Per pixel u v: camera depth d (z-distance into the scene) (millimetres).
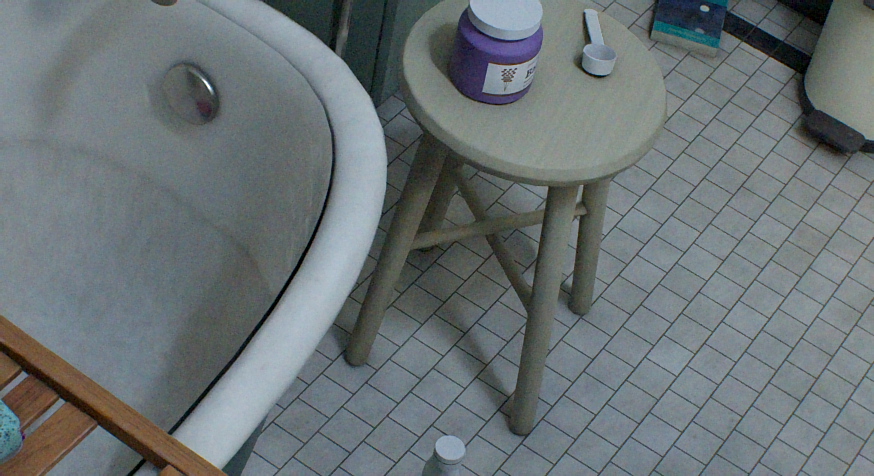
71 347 2114
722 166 2737
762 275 2594
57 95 2044
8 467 1456
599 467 2318
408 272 2495
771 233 2655
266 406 1573
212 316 2067
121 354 2109
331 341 2393
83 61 2012
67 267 2140
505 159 2000
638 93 2108
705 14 2950
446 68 2086
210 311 2069
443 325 2440
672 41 2907
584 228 2353
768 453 2374
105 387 2085
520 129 2035
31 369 1522
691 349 2478
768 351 2496
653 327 2495
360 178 1753
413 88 2055
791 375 2473
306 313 1630
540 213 2303
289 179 1906
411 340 2414
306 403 2317
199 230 2051
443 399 2355
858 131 2785
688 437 2373
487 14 1995
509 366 2409
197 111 1962
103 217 2112
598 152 2029
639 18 2947
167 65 1969
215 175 2006
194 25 1921
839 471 2370
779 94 2873
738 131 2797
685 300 2538
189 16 1920
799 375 2475
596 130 2053
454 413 2342
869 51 2684
